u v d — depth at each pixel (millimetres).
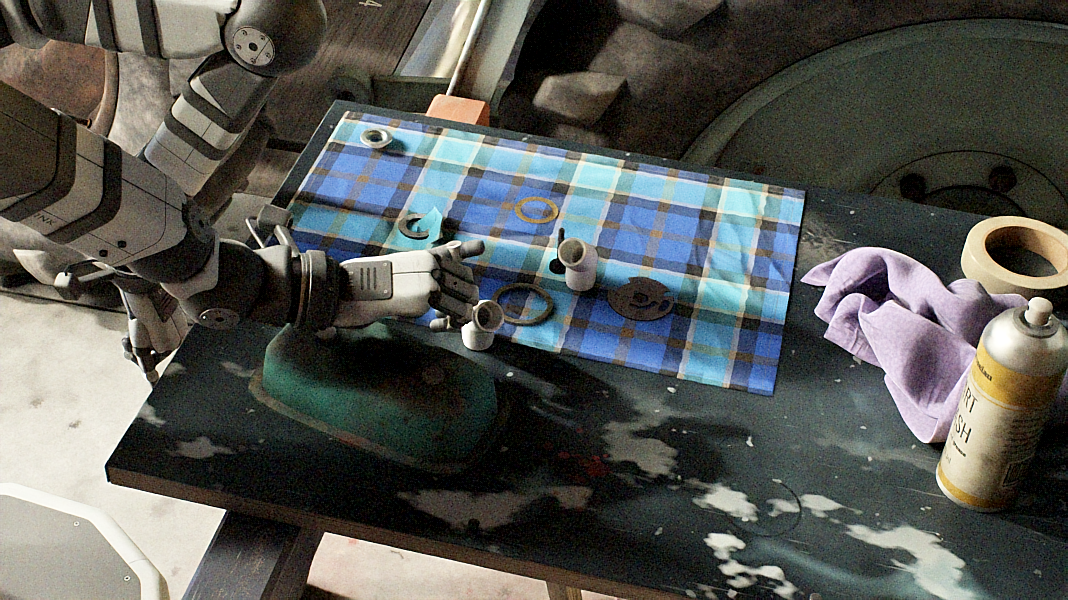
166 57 1305
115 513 2188
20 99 972
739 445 1210
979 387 1108
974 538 1147
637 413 1232
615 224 1422
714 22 1528
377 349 1204
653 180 1480
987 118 1648
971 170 1756
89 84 2306
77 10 1297
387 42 3223
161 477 1153
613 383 1258
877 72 1646
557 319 1314
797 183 1490
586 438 1208
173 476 1154
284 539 1143
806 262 1395
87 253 1054
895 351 1256
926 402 1250
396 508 1141
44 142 977
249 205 2762
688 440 1212
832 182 1747
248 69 1289
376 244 1382
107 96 2199
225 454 1175
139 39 1298
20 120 964
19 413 2331
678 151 1658
